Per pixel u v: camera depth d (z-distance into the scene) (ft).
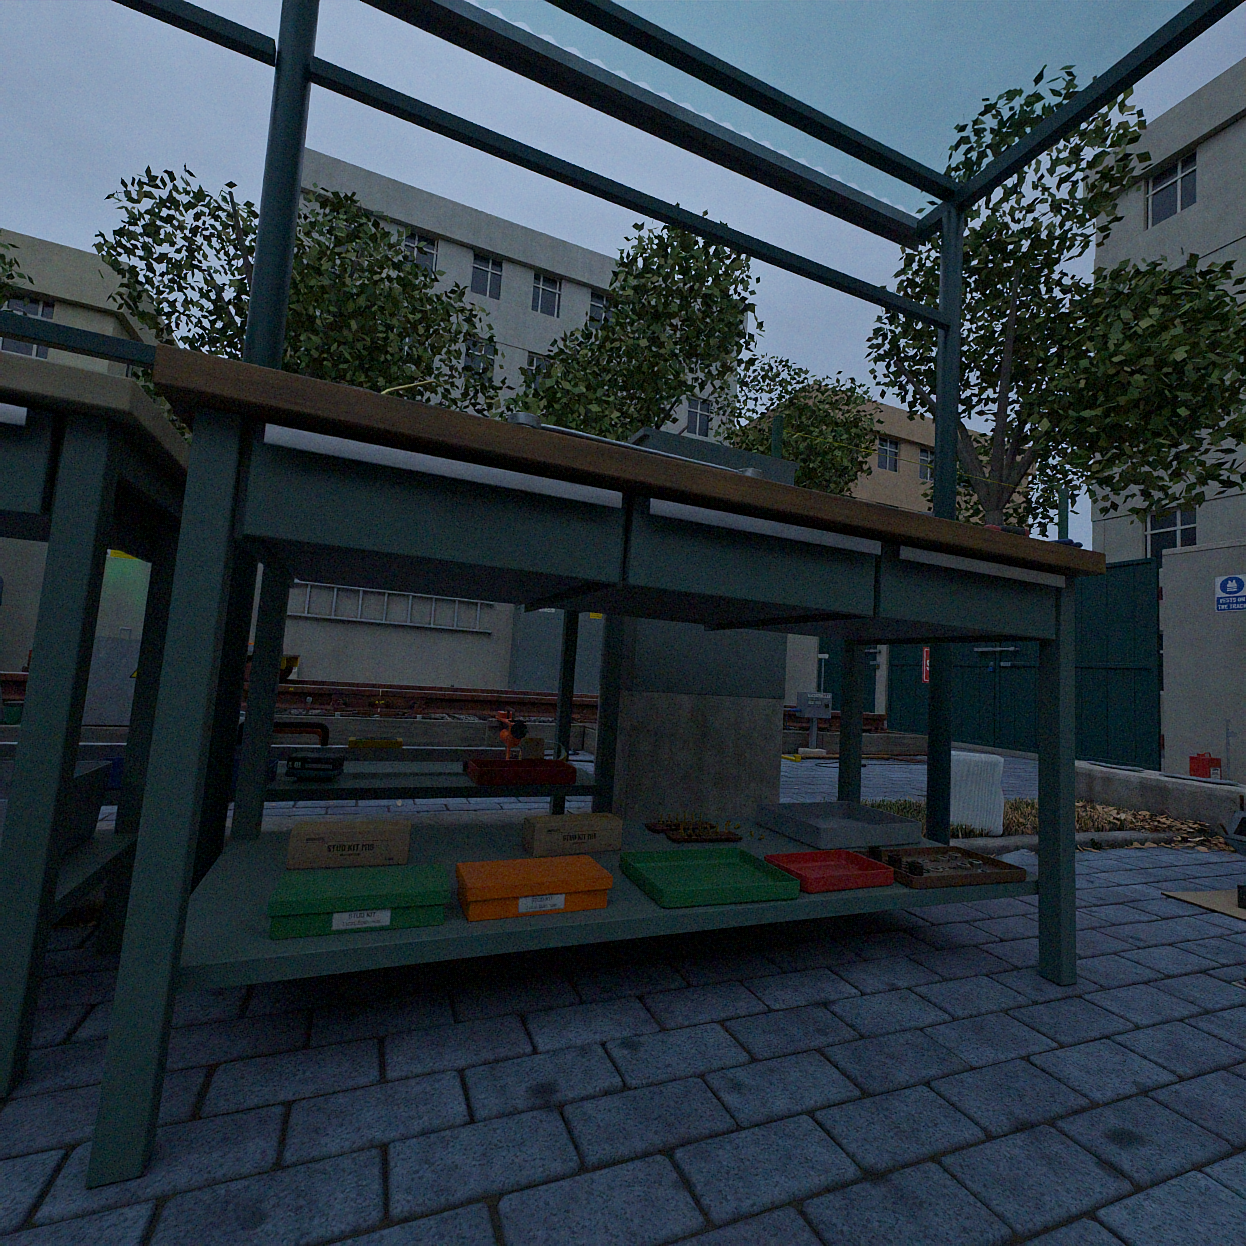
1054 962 3.938
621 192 5.350
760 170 7.032
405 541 2.502
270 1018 2.986
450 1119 2.397
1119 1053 3.201
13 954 2.417
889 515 3.367
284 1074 2.603
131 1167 2.060
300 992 3.225
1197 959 4.498
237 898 2.905
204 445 2.244
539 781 5.486
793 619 4.127
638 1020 3.165
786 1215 2.075
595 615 25.879
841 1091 2.727
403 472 2.514
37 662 2.489
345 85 4.511
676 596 3.476
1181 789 9.078
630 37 5.624
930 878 3.729
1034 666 19.255
